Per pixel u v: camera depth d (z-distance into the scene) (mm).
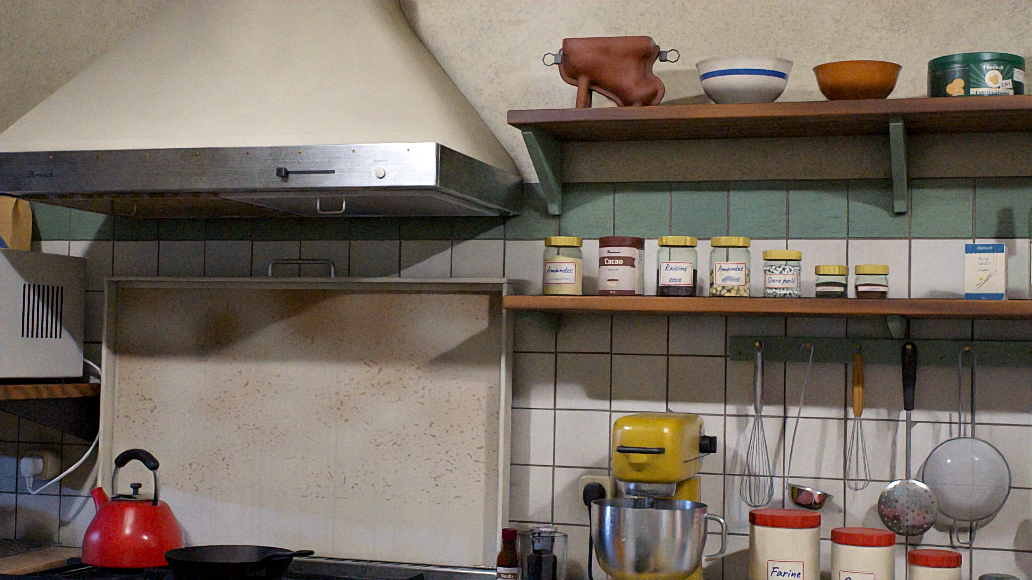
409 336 2938
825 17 2770
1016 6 2668
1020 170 2652
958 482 2590
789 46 2787
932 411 2677
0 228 3103
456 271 2965
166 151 2607
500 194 2790
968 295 2517
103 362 3098
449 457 2900
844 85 2541
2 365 2883
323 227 3057
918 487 2620
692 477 2682
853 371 2668
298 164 2529
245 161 2559
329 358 2988
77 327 3124
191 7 2840
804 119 2566
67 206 2906
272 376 3024
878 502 2646
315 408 2991
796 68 2781
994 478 2580
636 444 2467
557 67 2921
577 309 2633
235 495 3035
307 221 3068
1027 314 2405
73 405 3071
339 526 2963
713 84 2615
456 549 2886
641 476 2466
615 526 2446
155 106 2685
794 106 2535
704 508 2480
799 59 2780
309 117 2565
